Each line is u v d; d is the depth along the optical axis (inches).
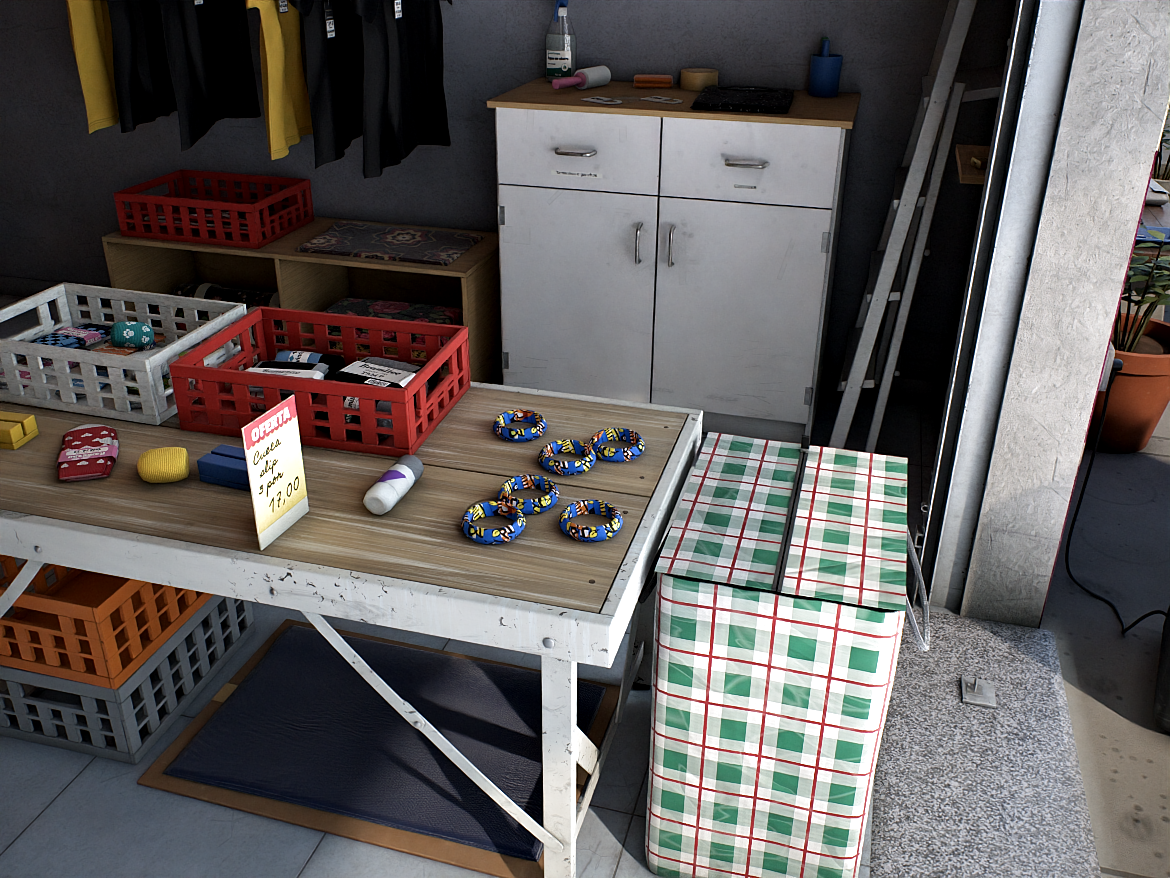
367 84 102.24
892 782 68.02
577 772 68.38
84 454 59.71
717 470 61.35
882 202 113.39
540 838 55.42
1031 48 65.79
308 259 116.76
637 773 68.74
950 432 80.37
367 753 69.52
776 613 50.92
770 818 56.66
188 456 60.97
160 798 66.44
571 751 52.42
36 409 66.43
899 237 96.41
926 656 79.58
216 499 56.59
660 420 65.83
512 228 107.51
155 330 74.47
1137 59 64.48
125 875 61.15
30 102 136.89
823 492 59.04
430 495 57.20
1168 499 101.53
